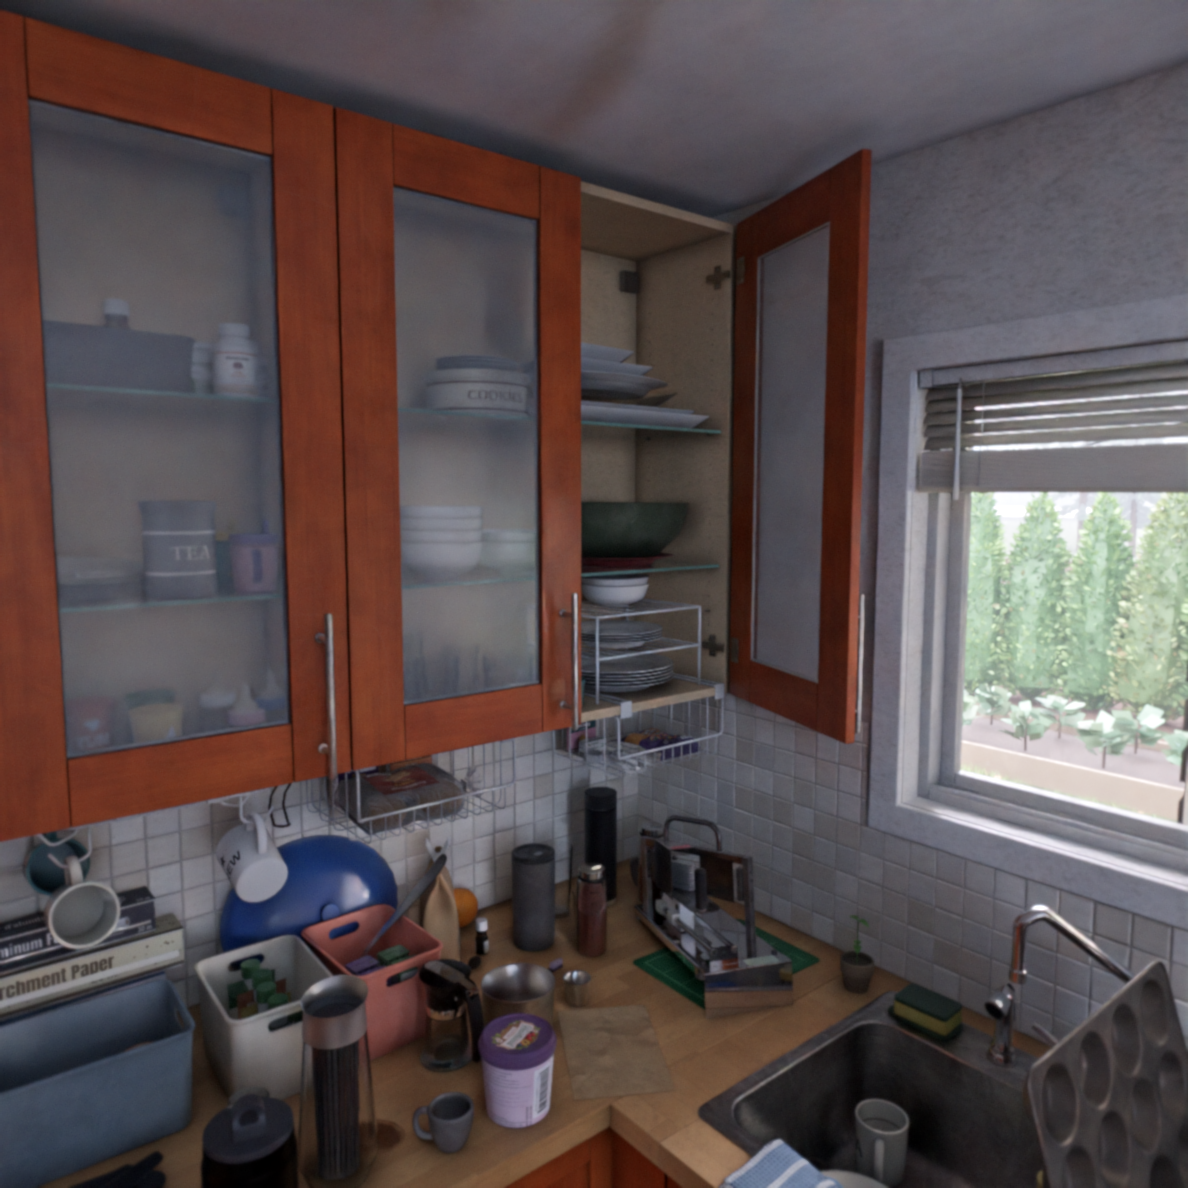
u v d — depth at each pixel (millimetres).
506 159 1491
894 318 1617
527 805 2023
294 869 1618
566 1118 1302
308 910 1601
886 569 1644
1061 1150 965
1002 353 1455
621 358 1860
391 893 1733
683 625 2051
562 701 1650
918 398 1598
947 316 1539
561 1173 1324
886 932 1701
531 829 2035
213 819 1585
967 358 1501
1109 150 1329
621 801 2205
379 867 1727
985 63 1251
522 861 1761
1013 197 1441
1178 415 1288
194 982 1585
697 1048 1468
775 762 1886
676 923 1758
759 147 1550
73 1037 1328
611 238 1910
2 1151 1139
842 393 1529
